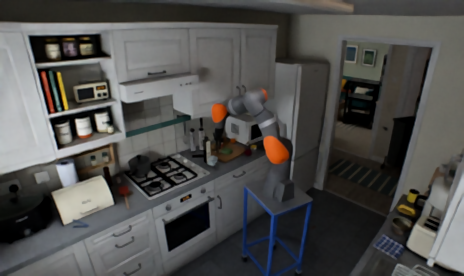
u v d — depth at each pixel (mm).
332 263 2461
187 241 2252
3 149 1345
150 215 1893
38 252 1382
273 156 1825
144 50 1785
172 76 1964
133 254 1876
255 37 2541
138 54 1762
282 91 2900
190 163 2425
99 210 1755
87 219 1660
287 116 2945
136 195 1943
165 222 1945
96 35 1764
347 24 2803
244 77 2579
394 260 1380
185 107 2303
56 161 1827
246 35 2438
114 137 1808
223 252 2599
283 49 3406
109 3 1795
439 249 816
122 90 1697
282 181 1929
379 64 7323
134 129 2230
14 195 1683
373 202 3379
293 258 2531
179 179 2162
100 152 2060
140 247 1902
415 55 3754
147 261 1986
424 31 2303
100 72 1879
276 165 1972
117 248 1758
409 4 1573
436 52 2269
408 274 1298
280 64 2820
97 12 1757
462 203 737
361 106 7228
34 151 1453
